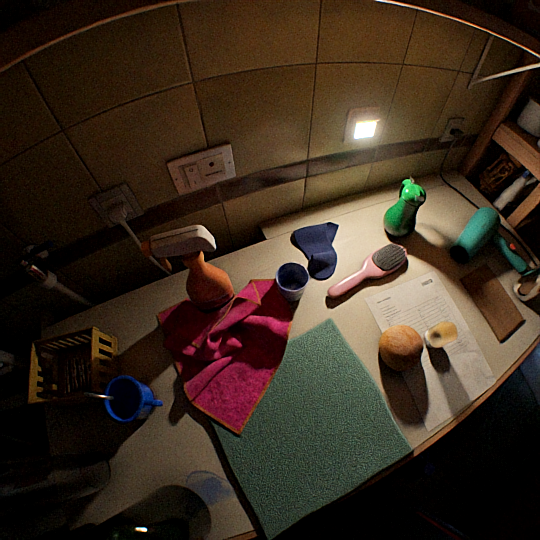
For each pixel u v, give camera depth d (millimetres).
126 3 71
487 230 507
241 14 221
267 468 353
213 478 345
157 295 511
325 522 594
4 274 358
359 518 633
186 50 239
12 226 302
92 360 359
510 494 773
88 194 344
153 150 341
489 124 553
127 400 347
